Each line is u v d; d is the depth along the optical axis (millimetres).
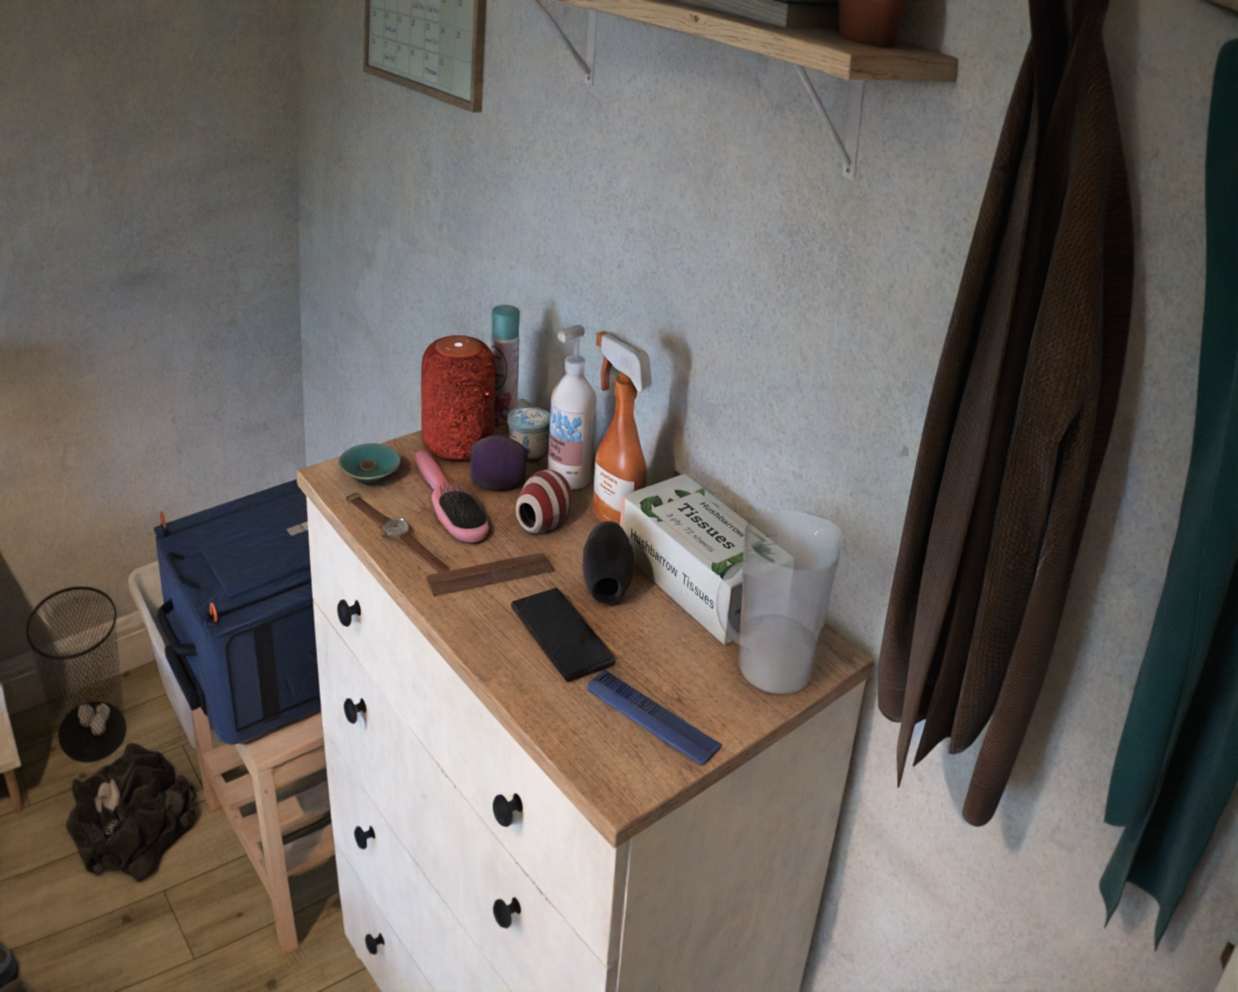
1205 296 841
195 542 1913
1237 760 877
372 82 2155
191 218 2384
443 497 1511
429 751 1423
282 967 1939
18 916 1846
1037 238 942
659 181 1520
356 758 1667
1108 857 1109
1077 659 1114
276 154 2490
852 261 1275
